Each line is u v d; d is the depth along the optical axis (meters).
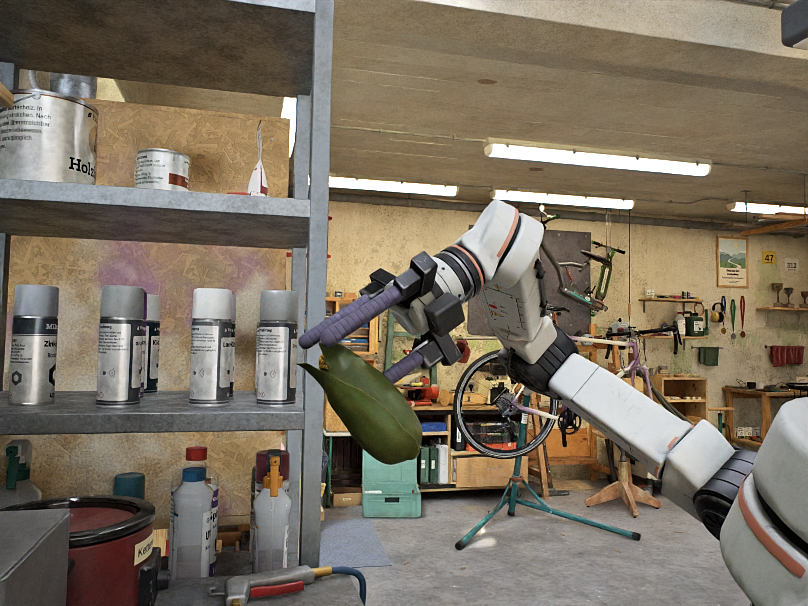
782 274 6.396
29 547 0.511
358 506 4.687
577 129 3.664
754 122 3.492
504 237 0.703
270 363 1.059
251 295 1.412
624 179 4.771
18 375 1.016
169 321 1.368
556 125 3.602
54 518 0.592
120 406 1.003
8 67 1.270
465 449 4.984
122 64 1.268
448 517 4.443
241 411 0.998
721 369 6.170
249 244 1.350
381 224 5.417
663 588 3.232
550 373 1.042
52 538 0.563
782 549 0.217
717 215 6.043
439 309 0.651
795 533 0.215
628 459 5.255
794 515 0.214
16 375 1.017
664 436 0.916
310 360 1.021
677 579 3.358
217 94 3.231
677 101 3.210
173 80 1.344
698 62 2.375
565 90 3.095
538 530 4.178
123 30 1.126
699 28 2.225
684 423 0.917
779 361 6.242
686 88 3.042
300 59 1.230
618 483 4.778
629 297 5.458
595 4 2.129
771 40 2.298
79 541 0.707
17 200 0.939
